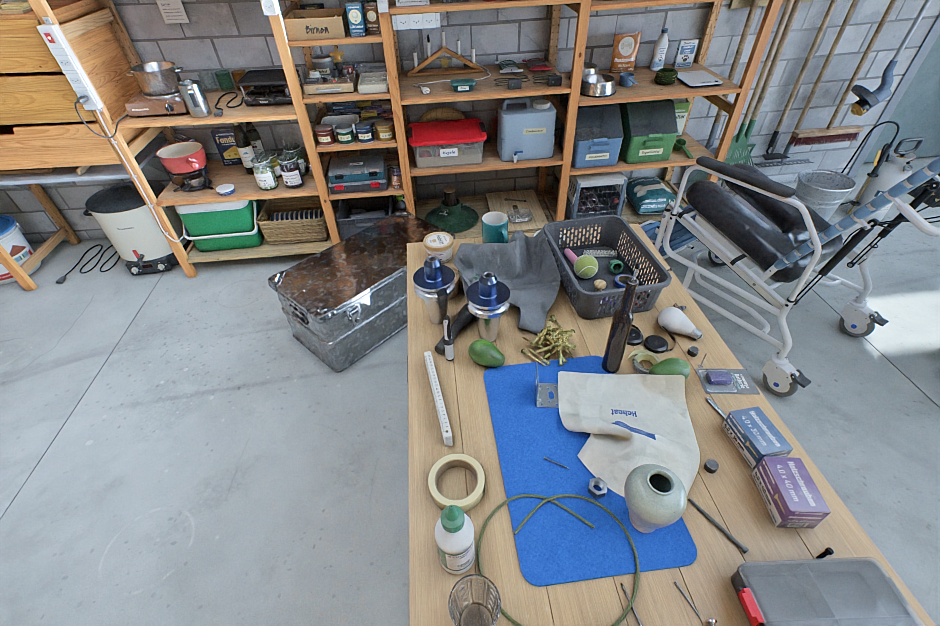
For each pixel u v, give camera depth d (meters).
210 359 2.200
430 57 2.402
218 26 2.345
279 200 2.796
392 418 1.914
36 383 2.129
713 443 0.907
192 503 1.677
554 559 0.756
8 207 2.847
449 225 2.753
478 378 1.047
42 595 1.481
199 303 2.511
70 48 1.913
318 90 2.117
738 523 0.795
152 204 2.377
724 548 0.766
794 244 1.864
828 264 1.660
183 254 2.585
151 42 2.364
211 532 1.598
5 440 1.910
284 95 2.260
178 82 2.221
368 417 1.922
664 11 2.503
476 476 0.858
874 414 1.860
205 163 2.430
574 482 0.852
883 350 2.105
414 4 1.976
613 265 1.288
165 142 2.608
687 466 0.848
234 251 2.665
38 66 1.941
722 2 2.459
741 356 2.103
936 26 2.704
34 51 1.907
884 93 2.740
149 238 2.603
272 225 2.606
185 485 1.730
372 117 2.418
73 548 1.581
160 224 2.453
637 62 2.653
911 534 1.527
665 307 1.202
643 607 0.707
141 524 1.630
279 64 2.477
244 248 2.685
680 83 2.400
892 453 1.736
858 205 2.841
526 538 0.782
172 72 2.184
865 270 2.023
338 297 1.960
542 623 0.696
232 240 2.632
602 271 1.318
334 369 2.109
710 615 0.698
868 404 1.895
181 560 1.536
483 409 0.983
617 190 2.760
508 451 0.903
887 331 2.190
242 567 1.511
